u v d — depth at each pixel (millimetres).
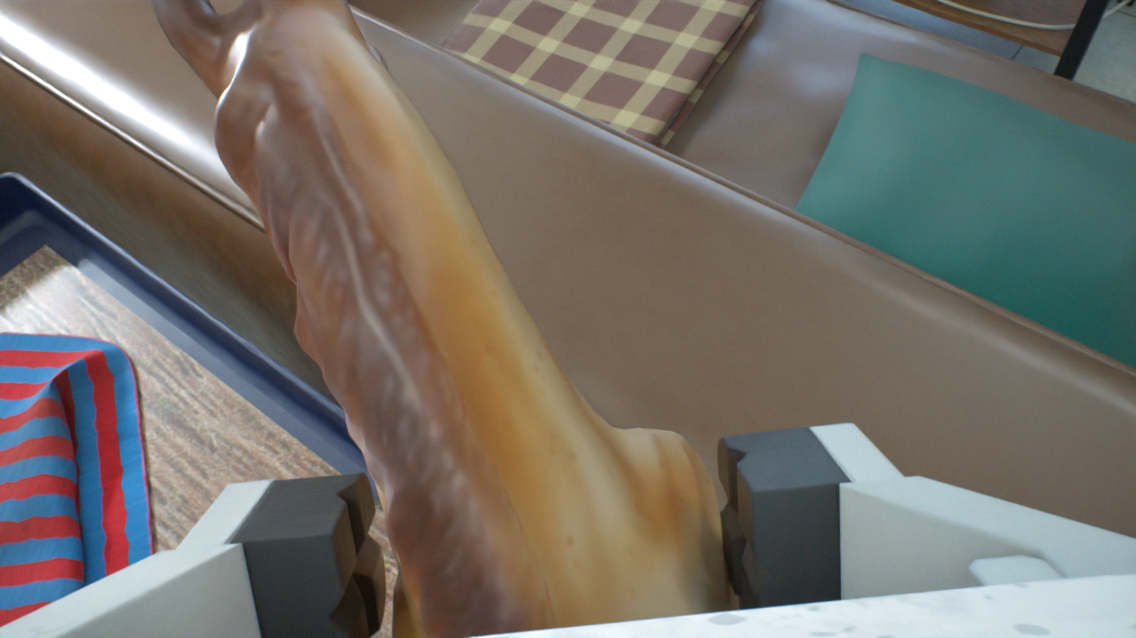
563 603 77
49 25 555
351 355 74
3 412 397
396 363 73
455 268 79
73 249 455
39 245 459
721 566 98
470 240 82
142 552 353
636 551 85
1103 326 643
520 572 75
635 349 381
